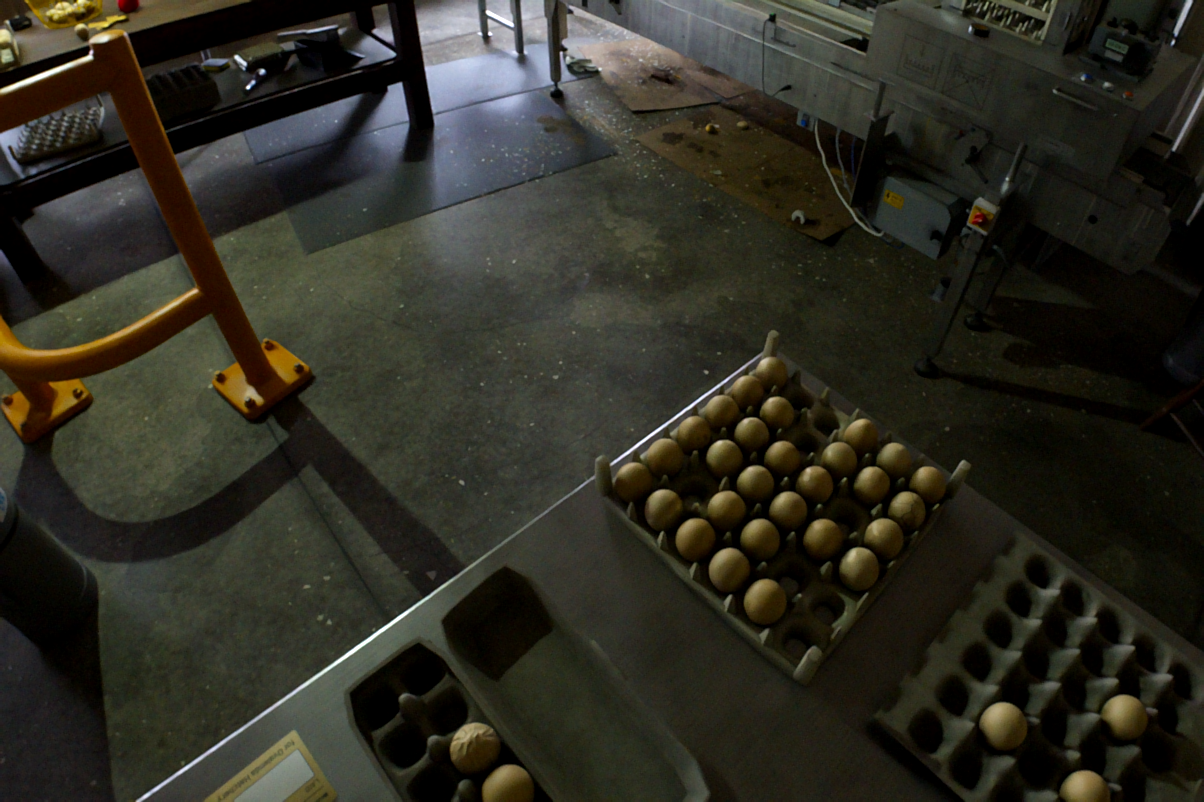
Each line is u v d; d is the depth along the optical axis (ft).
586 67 12.230
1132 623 2.258
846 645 2.212
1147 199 5.567
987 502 2.708
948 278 7.190
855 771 1.909
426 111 9.978
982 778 1.879
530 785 1.670
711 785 1.846
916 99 6.660
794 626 2.198
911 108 6.722
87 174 6.791
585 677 1.989
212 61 8.594
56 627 3.996
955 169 6.757
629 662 2.098
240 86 8.269
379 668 1.871
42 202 6.517
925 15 5.857
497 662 2.015
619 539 2.428
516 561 2.314
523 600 2.147
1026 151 6.101
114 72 3.901
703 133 10.815
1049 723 2.039
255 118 8.086
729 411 2.704
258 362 5.895
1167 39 6.934
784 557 2.365
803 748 1.949
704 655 2.142
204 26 7.033
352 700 1.804
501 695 1.937
